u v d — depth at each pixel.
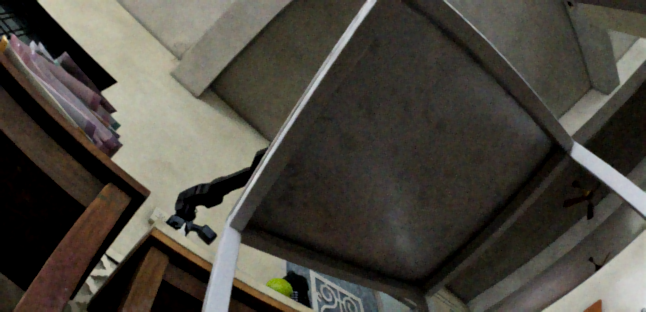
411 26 0.357
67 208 0.439
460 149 0.451
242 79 2.614
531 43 2.679
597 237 4.622
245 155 2.358
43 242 0.475
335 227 0.499
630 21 1.739
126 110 1.518
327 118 0.405
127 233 1.069
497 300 4.408
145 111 1.662
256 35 2.349
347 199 0.473
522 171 0.489
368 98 0.397
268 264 1.693
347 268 0.530
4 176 0.390
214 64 2.189
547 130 0.427
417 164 0.455
